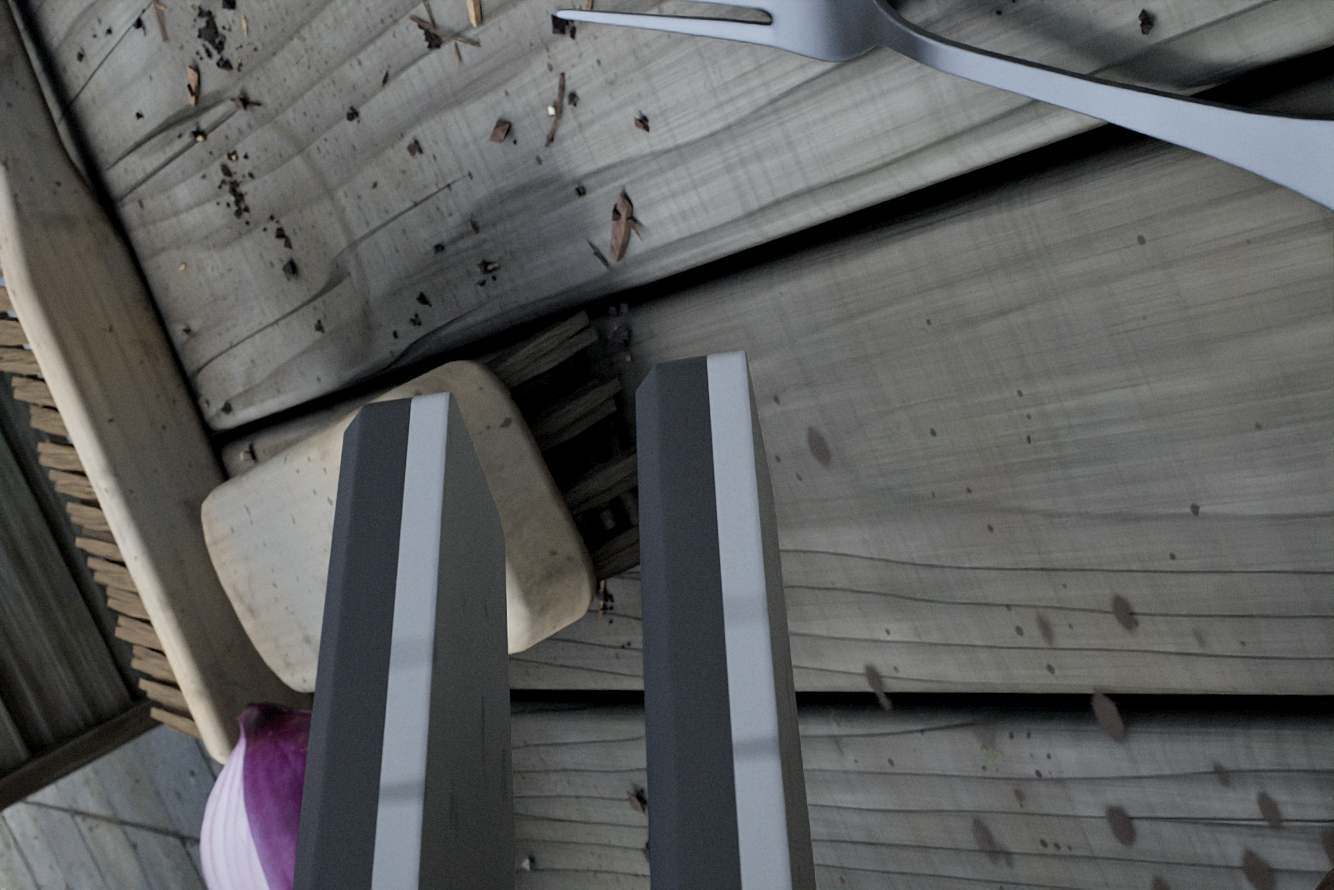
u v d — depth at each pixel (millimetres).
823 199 307
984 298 287
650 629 141
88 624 2079
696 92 321
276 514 425
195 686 575
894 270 300
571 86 349
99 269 555
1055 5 253
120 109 524
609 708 448
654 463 151
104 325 556
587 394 376
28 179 543
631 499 395
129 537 563
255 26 439
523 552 353
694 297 349
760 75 306
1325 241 235
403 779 133
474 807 147
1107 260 265
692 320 350
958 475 309
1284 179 232
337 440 382
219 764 3844
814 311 321
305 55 426
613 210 352
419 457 154
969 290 289
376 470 154
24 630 2053
